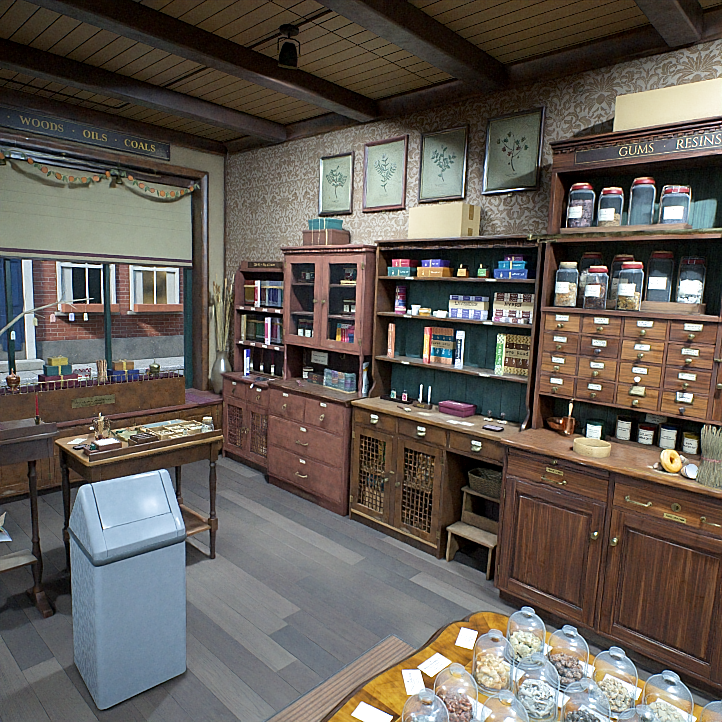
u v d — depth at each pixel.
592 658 1.318
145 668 2.142
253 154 4.923
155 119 4.466
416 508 3.857
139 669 2.126
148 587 2.107
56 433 2.510
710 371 2.385
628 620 2.422
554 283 2.919
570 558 2.586
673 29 2.376
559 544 2.619
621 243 2.728
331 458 3.876
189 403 4.799
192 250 5.283
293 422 4.147
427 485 3.447
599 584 2.492
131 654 2.096
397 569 3.180
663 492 2.280
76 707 2.076
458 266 3.493
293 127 4.429
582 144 2.665
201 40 2.818
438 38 2.652
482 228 3.375
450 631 1.401
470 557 3.355
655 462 2.467
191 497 4.109
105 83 3.431
